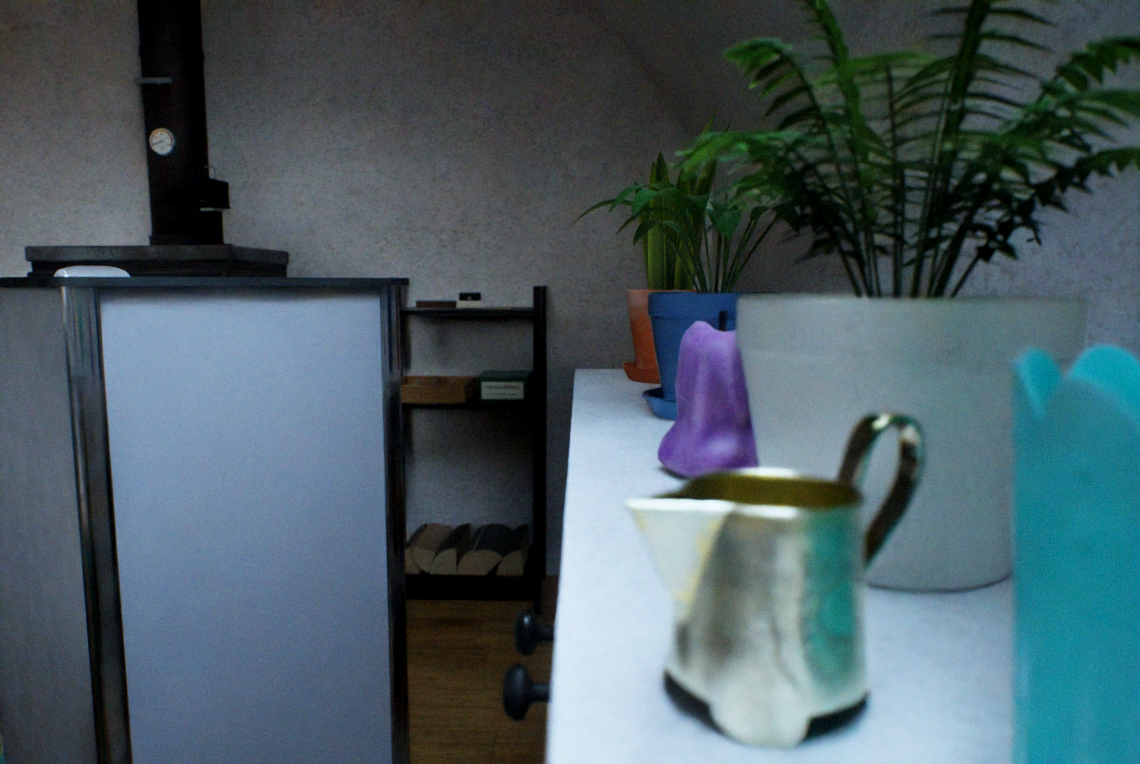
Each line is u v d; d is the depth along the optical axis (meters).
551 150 2.460
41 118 2.522
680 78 2.138
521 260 2.509
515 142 2.462
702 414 0.653
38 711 1.042
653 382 1.299
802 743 0.286
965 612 0.399
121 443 0.884
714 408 0.654
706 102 2.080
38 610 1.000
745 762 0.275
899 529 0.415
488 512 2.624
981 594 0.423
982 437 0.396
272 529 1.021
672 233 1.295
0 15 2.485
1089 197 0.634
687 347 0.670
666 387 0.973
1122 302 0.595
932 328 0.382
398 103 2.463
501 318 2.537
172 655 0.947
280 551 1.032
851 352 0.398
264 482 1.008
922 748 0.283
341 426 1.078
